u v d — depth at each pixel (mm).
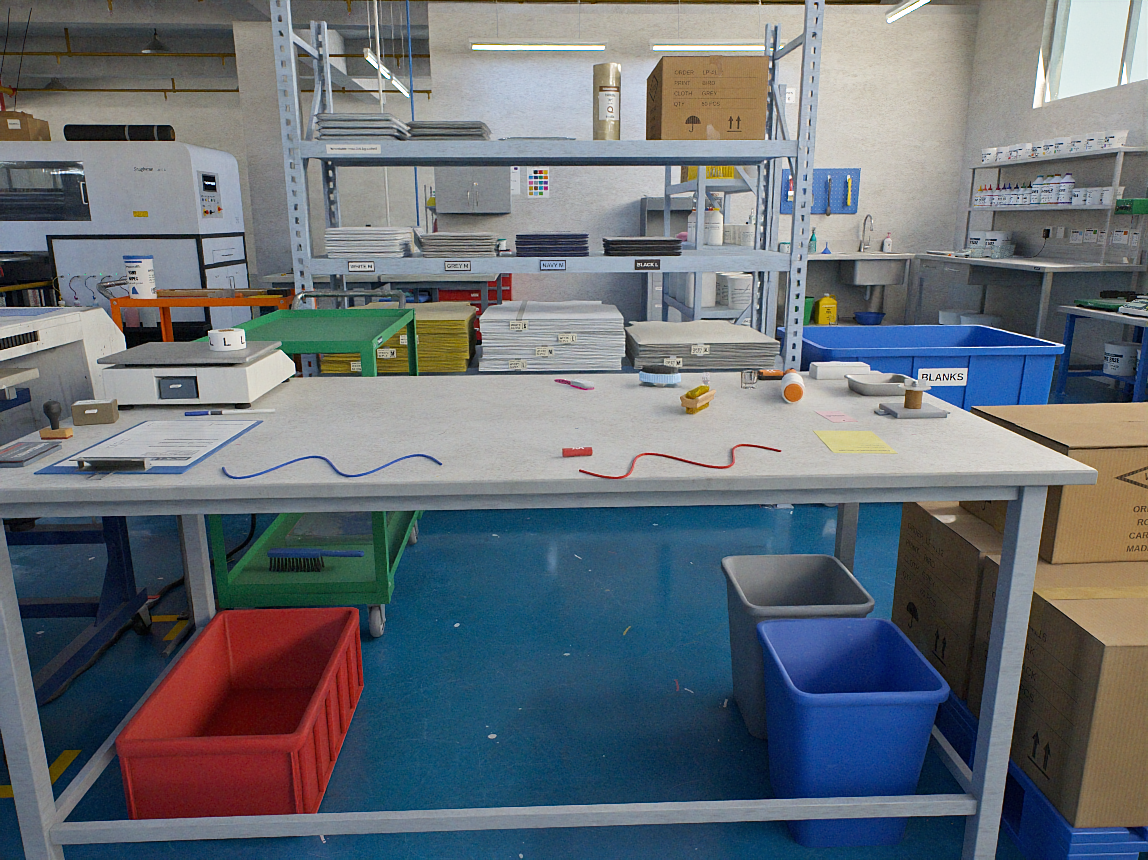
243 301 3385
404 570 2926
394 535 2789
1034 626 1579
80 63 13888
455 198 7725
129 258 3351
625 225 8120
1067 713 1486
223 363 1714
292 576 2475
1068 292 6510
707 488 1267
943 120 7994
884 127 7988
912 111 7962
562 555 3048
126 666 2310
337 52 13438
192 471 1300
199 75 14021
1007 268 6687
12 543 2297
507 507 1315
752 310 3884
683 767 1874
